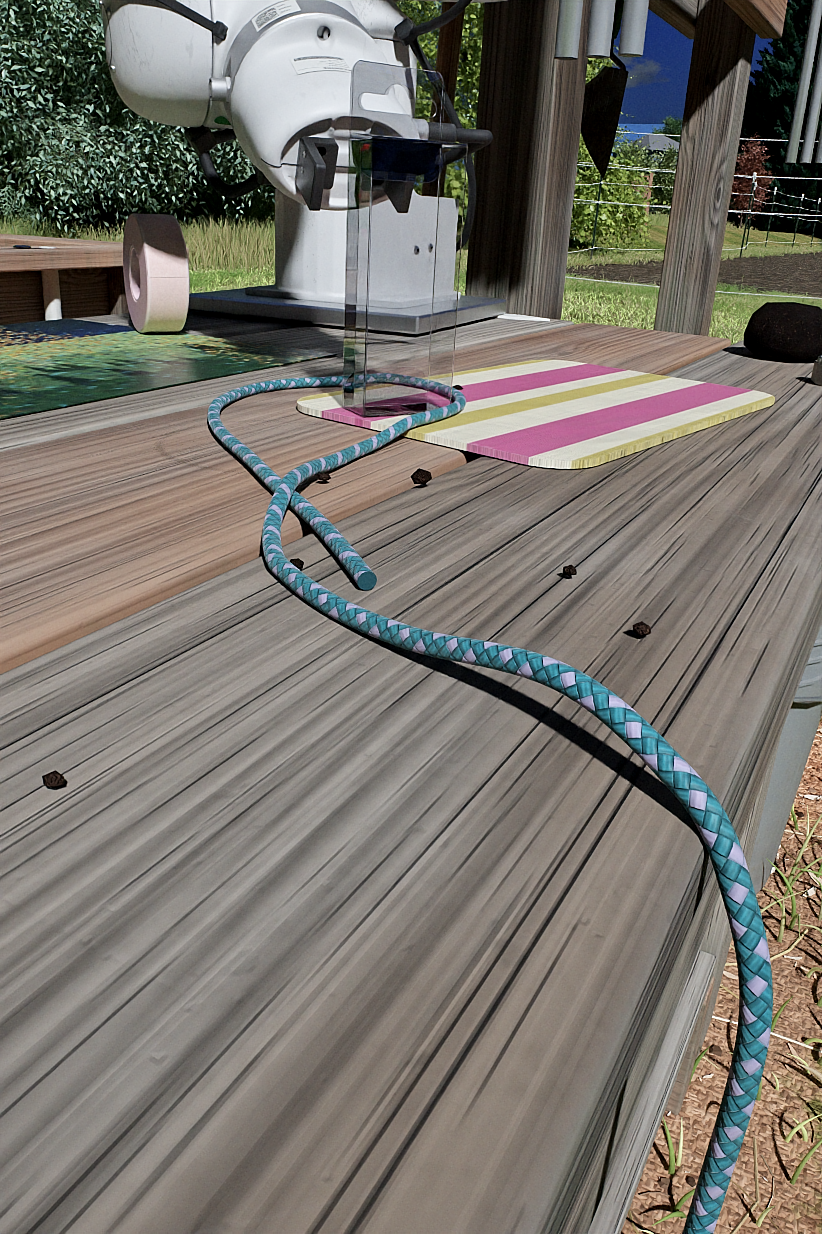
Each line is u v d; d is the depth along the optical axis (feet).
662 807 0.465
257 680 0.566
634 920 0.389
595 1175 0.574
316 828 0.436
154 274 1.777
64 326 1.948
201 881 0.398
